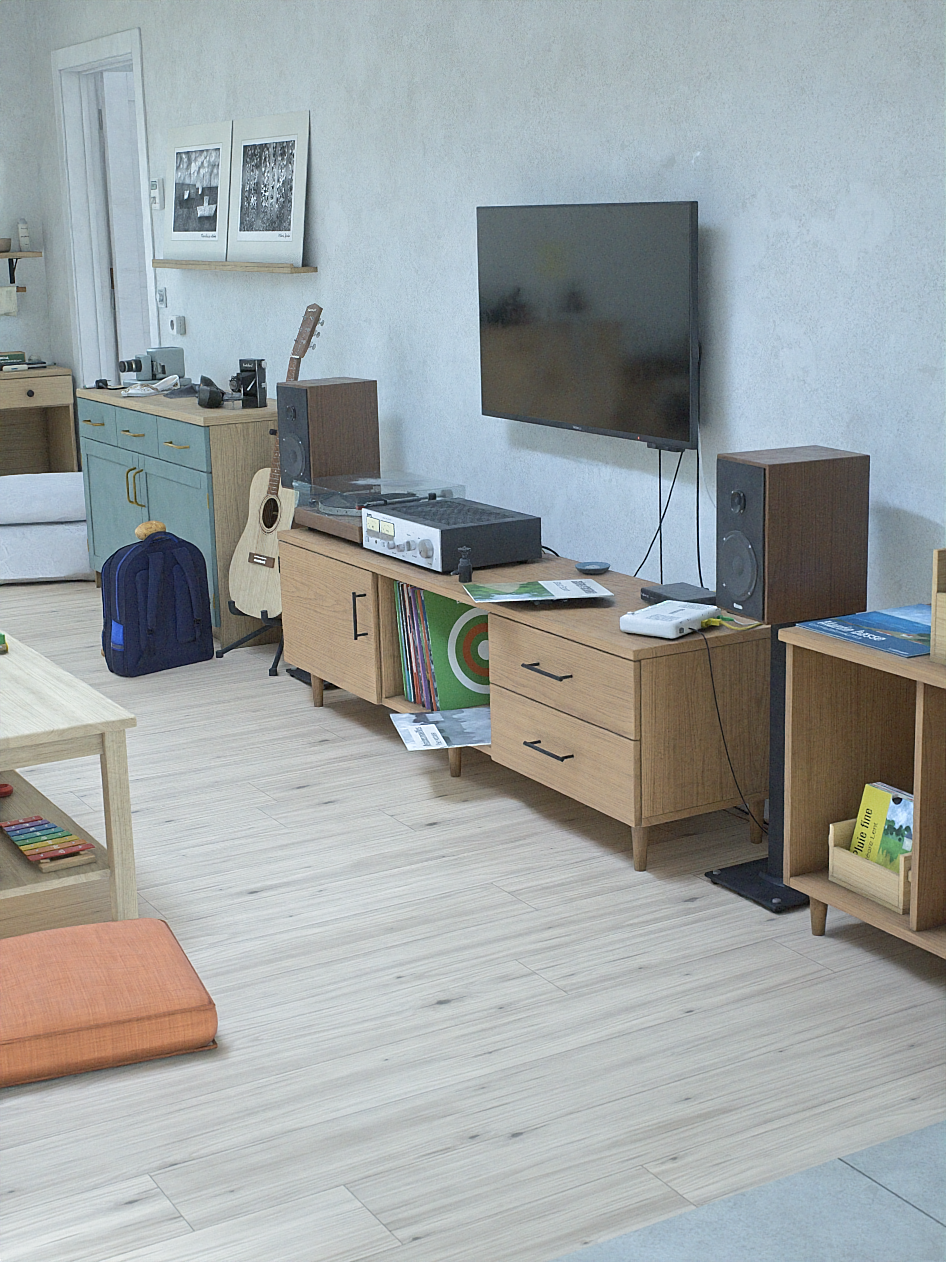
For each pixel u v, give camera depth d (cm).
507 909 380.0
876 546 387.0
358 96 562.3
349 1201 269.9
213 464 596.8
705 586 441.5
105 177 863.3
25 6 830.1
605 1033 322.2
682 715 388.4
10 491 724.0
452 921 374.5
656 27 428.5
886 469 381.2
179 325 711.3
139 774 478.4
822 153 385.1
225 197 653.8
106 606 580.8
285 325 631.7
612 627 399.2
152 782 471.4
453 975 348.2
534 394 478.5
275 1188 274.0
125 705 546.1
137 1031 311.9
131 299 829.2
